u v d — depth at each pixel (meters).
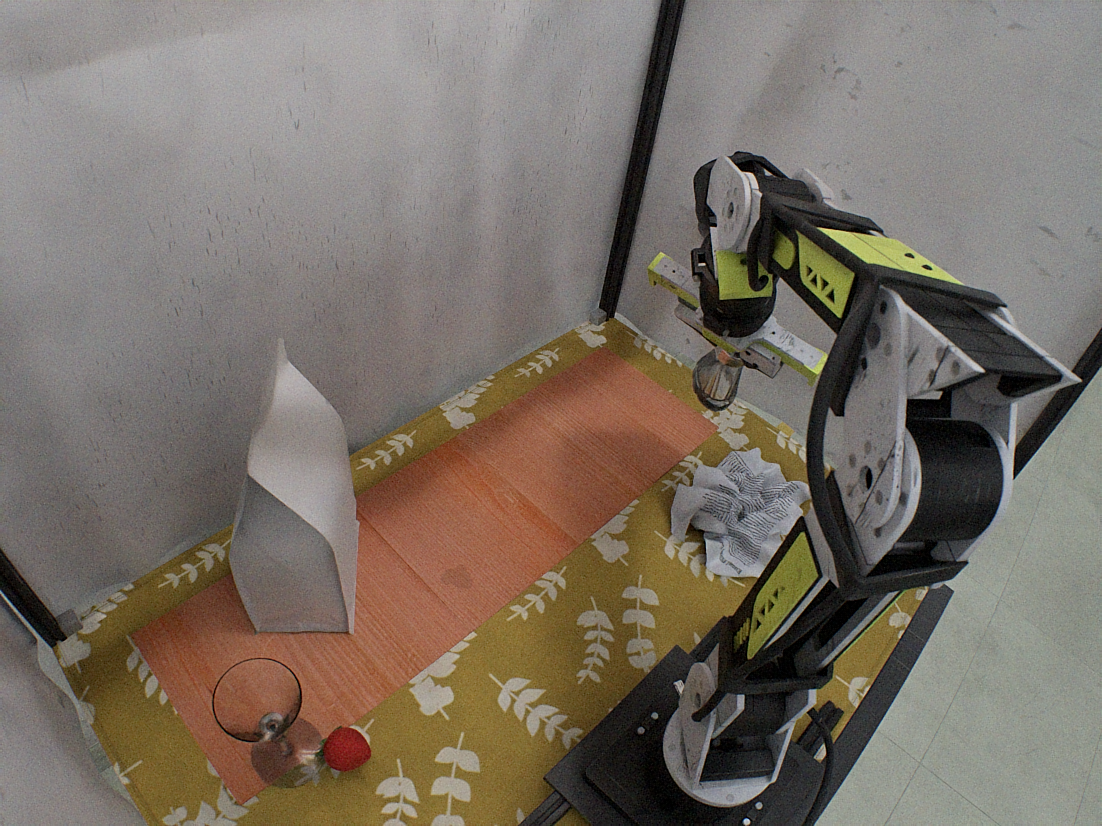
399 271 0.724
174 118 0.444
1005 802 1.259
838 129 0.688
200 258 0.527
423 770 0.565
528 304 0.933
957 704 1.440
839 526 0.313
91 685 0.564
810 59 0.681
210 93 0.454
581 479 0.823
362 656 0.632
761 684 0.409
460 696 0.620
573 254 0.930
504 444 0.848
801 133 0.725
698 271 0.535
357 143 0.577
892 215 0.701
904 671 0.683
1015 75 0.539
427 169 0.658
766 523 0.788
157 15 0.391
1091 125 0.506
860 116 0.667
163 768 0.525
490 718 0.608
